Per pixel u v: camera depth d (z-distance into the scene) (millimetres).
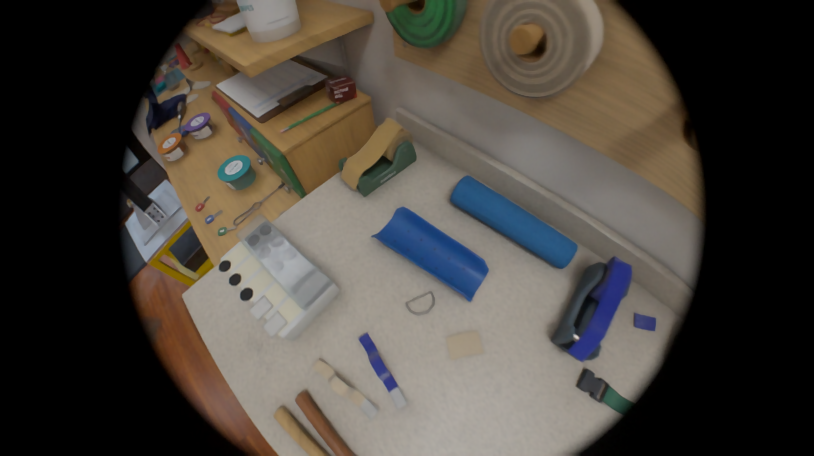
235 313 395
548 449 285
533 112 360
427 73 477
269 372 348
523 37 224
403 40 436
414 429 310
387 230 476
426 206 506
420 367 353
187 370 1069
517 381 338
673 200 301
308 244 465
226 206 639
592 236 421
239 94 630
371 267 438
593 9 205
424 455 292
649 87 234
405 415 320
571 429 297
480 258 411
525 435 299
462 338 371
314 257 450
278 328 343
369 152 502
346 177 506
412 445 299
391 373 349
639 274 391
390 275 430
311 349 367
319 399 330
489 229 475
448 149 546
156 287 1306
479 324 384
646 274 380
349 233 476
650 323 365
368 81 621
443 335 377
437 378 345
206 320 387
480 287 416
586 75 278
